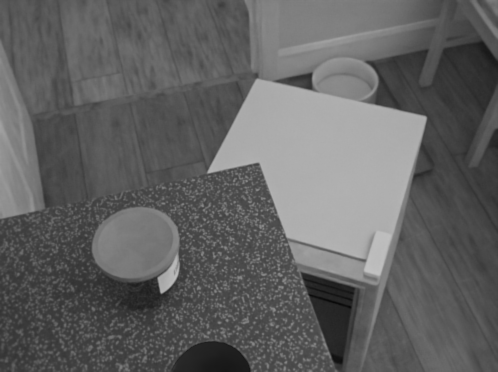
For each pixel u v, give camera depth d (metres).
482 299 1.930
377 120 1.680
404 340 1.860
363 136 1.648
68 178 2.252
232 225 0.989
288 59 2.461
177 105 2.449
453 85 2.472
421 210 2.129
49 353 0.873
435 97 2.437
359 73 2.461
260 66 2.474
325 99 1.731
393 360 1.825
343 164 1.595
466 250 2.033
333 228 1.483
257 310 0.902
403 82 2.489
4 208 1.496
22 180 1.895
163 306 0.910
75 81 2.543
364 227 1.482
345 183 1.560
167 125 2.389
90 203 1.021
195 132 2.364
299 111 1.707
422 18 2.502
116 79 2.544
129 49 2.648
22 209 1.744
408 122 1.673
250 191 1.027
